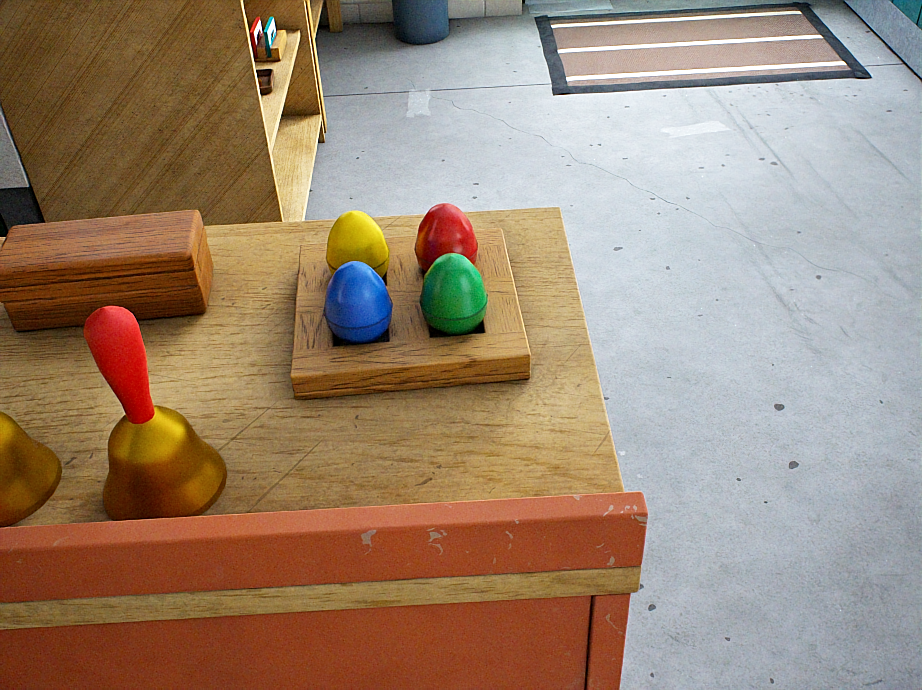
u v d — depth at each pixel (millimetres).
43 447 542
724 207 2350
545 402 570
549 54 3122
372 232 620
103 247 628
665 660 1392
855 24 3214
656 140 2635
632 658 1396
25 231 647
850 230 2248
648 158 2558
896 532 1555
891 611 1441
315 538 451
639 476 1672
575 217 2343
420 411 569
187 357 618
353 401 578
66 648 502
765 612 1448
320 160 2625
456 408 570
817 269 2132
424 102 2884
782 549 1538
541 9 3440
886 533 1554
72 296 631
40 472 525
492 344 583
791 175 2457
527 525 451
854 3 3266
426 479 526
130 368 465
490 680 538
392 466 535
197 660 514
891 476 1649
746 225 2283
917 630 1414
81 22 1687
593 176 2495
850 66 2944
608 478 521
